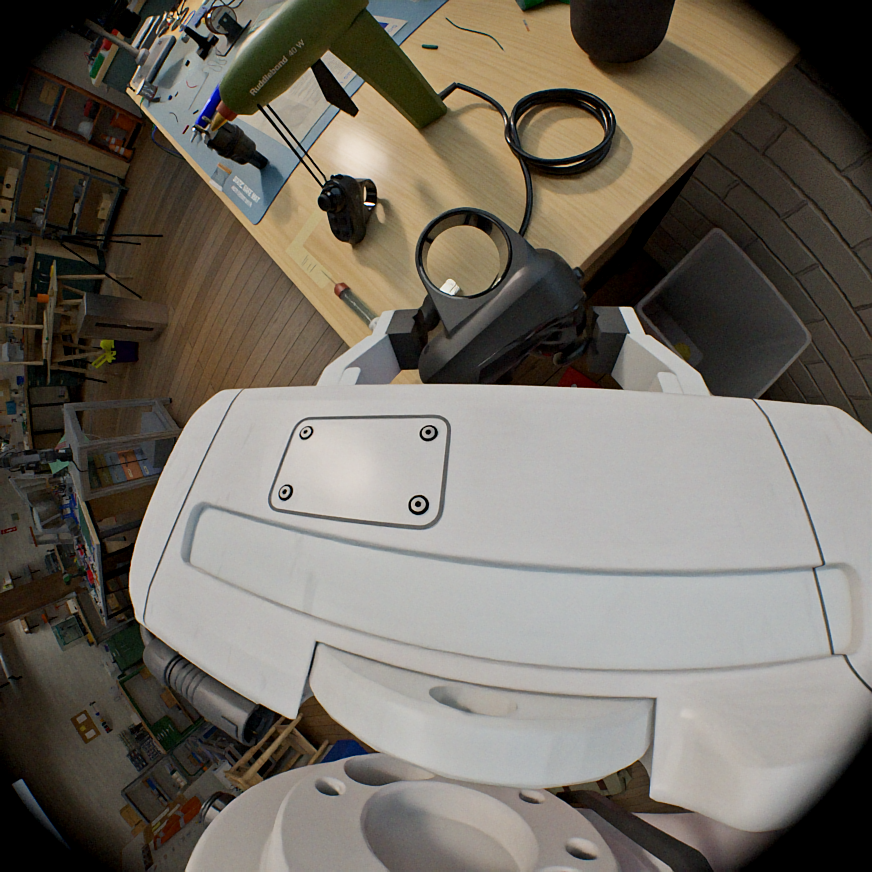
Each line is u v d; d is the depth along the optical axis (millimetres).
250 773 1315
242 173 298
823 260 260
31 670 2205
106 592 1995
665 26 88
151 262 1917
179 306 1735
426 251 90
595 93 147
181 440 78
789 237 296
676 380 61
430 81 194
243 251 1399
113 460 1657
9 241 1656
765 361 424
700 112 119
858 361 290
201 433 77
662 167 143
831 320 309
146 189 1955
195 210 1583
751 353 489
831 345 337
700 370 669
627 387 84
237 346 1487
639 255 740
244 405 78
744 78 94
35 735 1689
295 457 64
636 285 762
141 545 59
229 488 63
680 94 121
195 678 51
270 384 1407
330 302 267
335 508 55
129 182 2178
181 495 65
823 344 356
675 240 581
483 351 84
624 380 84
